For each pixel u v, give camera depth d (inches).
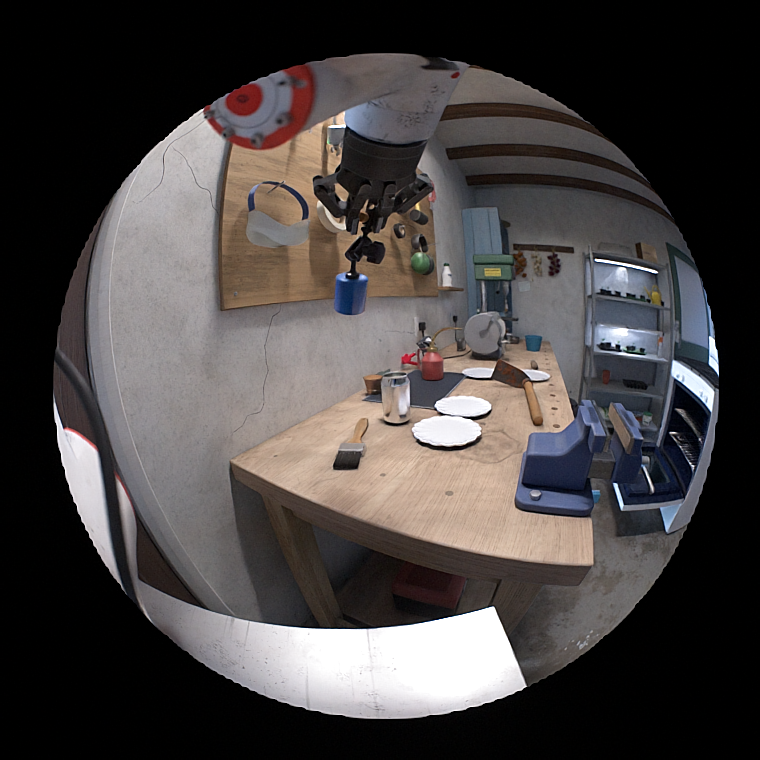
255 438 23.72
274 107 2.29
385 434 25.06
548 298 98.12
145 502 13.47
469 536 12.77
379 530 14.28
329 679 4.82
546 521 12.67
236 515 21.64
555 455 14.05
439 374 39.66
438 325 63.06
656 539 32.59
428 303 56.84
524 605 12.72
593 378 94.02
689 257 46.62
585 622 24.05
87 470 3.27
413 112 5.16
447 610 25.66
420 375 42.98
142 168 8.06
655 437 71.98
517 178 75.59
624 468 11.91
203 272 17.30
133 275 12.09
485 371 42.40
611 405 14.77
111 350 11.31
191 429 17.95
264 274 21.89
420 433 23.88
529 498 14.11
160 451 15.47
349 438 24.63
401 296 44.70
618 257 66.87
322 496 16.82
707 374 27.64
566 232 85.53
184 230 14.81
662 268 56.20
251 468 19.87
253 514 23.40
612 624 17.87
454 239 71.39
